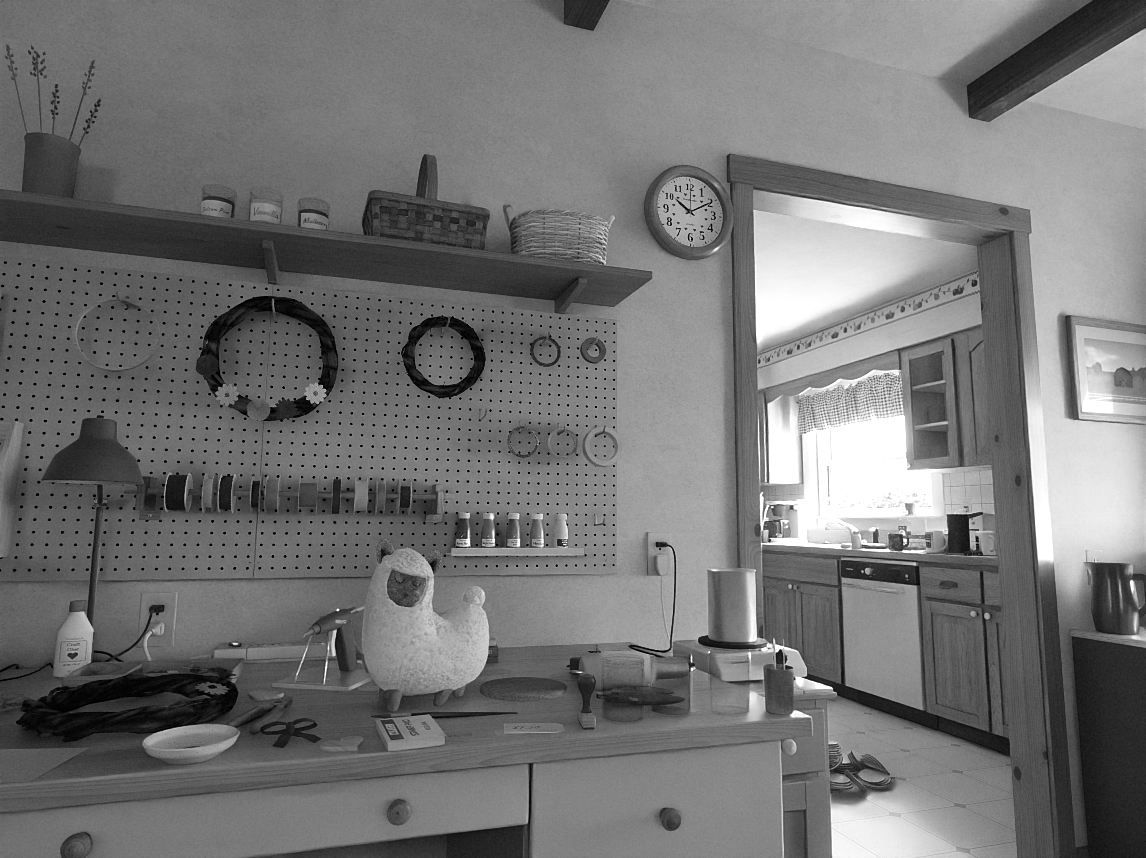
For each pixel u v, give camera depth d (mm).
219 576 1576
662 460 1963
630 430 1946
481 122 1921
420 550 1714
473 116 1916
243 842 915
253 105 1744
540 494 1822
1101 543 2427
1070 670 2318
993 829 2565
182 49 1709
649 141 2074
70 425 1524
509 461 1807
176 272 1646
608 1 1940
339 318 1722
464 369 1800
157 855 886
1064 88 2504
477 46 1944
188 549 1564
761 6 2123
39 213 1401
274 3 1789
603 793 1065
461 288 1827
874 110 2351
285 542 1625
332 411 1691
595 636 1846
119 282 1585
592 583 1860
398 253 1591
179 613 1565
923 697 3786
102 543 1516
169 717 1014
